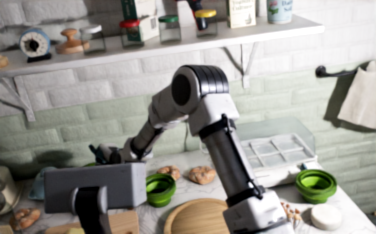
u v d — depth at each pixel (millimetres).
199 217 1017
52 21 1115
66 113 1248
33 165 1317
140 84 1246
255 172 1146
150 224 1040
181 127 1345
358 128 1479
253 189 612
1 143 1258
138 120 1304
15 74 926
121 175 540
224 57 1252
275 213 591
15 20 1094
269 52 1271
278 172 1141
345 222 968
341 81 1372
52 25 1118
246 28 1064
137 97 1266
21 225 1068
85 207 524
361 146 1521
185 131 1354
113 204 535
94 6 1116
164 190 1159
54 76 1186
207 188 1165
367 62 1351
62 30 1024
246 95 1333
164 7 1150
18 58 1019
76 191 538
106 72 1209
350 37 1296
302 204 1050
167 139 1357
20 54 1063
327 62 1324
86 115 1266
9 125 1235
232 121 678
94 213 528
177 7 1156
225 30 1069
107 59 947
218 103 674
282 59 1291
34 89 1197
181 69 700
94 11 1122
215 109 661
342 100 1407
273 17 1068
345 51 1320
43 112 1234
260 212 585
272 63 1291
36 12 1094
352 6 1250
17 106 1210
